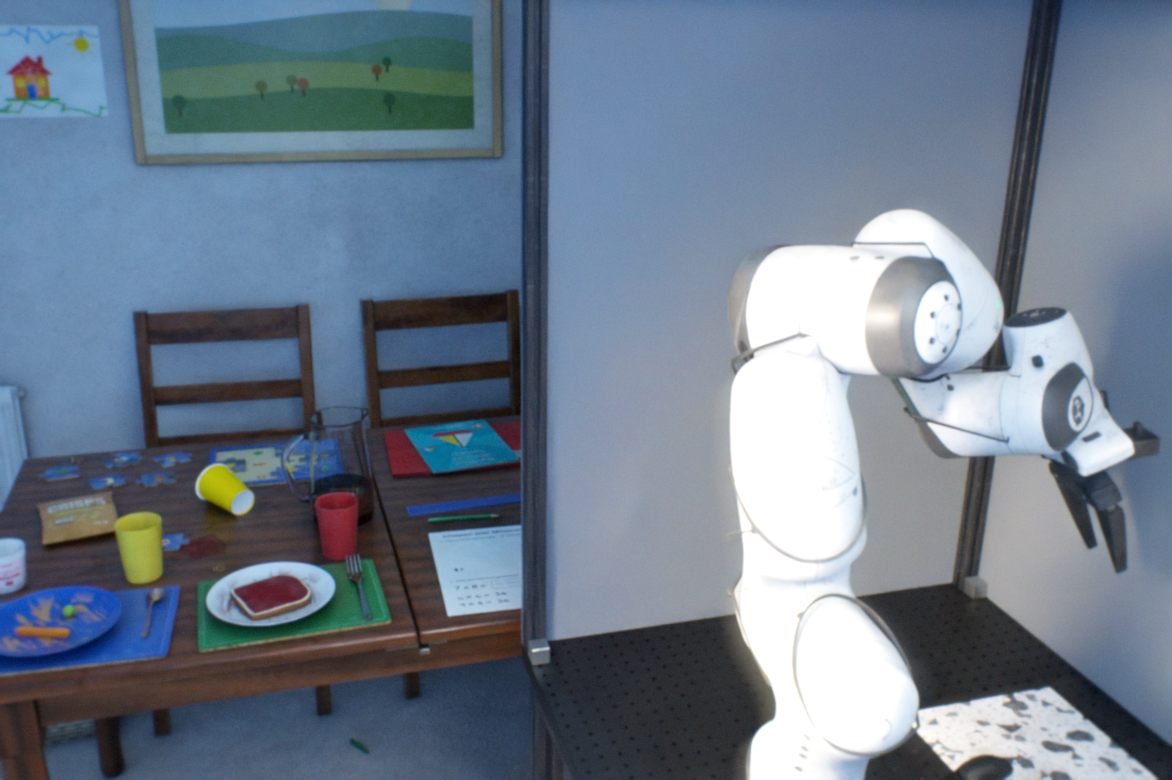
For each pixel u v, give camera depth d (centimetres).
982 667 170.3
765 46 154.3
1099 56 155.9
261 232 290.9
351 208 295.6
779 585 104.4
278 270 295.2
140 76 270.0
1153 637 154.6
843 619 101.3
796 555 97.1
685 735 153.3
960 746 151.7
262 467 232.5
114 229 280.4
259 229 290.5
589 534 171.0
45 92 266.2
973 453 129.0
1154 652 154.6
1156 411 150.9
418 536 205.2
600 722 155.7
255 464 233.9
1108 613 162.7
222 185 284.5
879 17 157.7
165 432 300.3
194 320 282.0
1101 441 128.2
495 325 317.5
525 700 284.1
